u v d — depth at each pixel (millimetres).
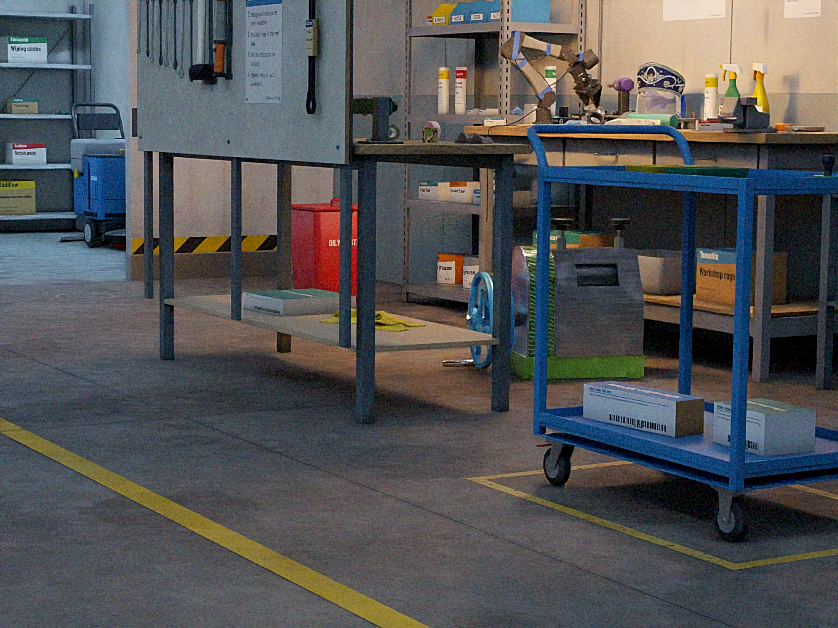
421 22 9717
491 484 4672
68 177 14190
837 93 7034
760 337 6495
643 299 6591
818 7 7097
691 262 4851
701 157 6727
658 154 6947
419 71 9760
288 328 5985
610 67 8284
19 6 13849
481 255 8078
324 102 5497
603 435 4406
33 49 13594
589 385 4677
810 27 7143
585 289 6559
